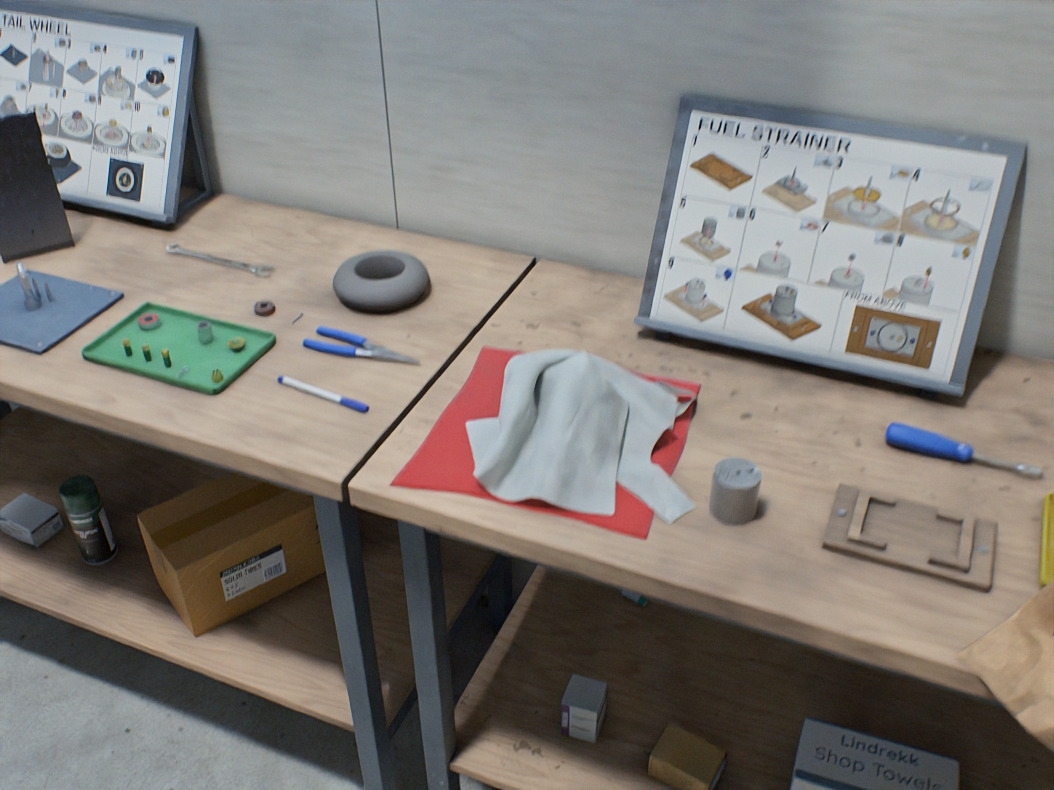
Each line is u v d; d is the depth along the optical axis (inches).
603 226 65.68
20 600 77.02
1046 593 42.67
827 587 45.21
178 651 72.61
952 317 54.78
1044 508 48.52
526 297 64.85
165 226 72.96
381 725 67.16
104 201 73.44
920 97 53.82
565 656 71.95
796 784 61.45
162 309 63.42
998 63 51.48
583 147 63.17
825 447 52.85
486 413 55.31
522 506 49.44
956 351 54.88
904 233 55.18
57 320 62.45
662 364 58.87
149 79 71.10
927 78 53.18
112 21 71.71
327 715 68.27
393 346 60.58
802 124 56.44
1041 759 65.14
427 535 53.58
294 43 67.36
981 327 59.38
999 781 63.93
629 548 47.22
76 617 75.19
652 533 47.98
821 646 44.15
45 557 80.07
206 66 71.25
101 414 56.00
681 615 74.83
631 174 62.89
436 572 55.92
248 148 73.79
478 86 63.74
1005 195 53.31
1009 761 65.04
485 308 63.85
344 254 69.48
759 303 58.23
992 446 52.79
